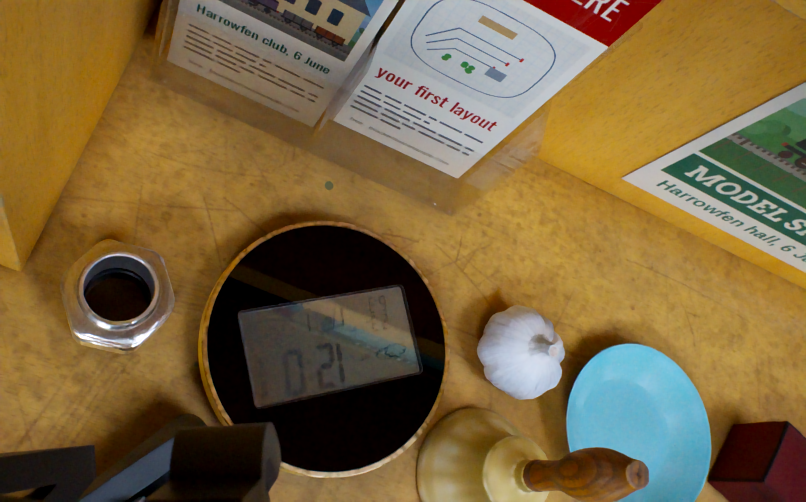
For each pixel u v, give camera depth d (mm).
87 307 375
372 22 386
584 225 564
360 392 444
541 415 509
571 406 501
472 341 505
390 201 510
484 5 382
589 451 363
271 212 477
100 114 448
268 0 394
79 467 228
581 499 366
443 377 465
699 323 579
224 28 428
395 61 438
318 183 495
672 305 574
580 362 531
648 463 525
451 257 516
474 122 469
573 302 542
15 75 255
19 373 402
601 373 525
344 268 461
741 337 591
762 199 528
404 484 462
